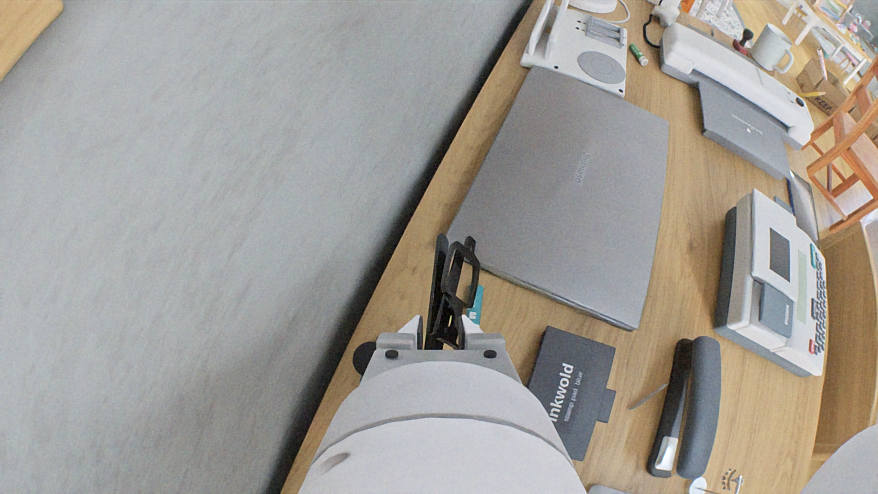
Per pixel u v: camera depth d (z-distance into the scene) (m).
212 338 0.158
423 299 0.336
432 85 0.338
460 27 0.340
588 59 0.464
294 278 0.227
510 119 0.401
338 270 0.295
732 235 0.338
